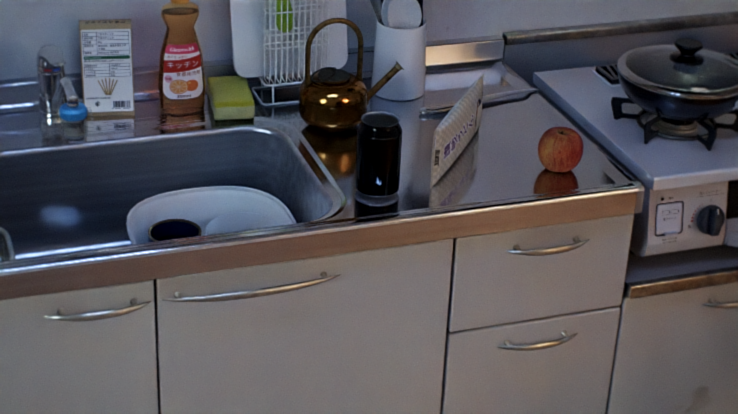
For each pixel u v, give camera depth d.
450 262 2.128
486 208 2.088
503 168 2.215
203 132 2.301
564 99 2.458
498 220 2.104
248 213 2.263
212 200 2.300
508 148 2.280
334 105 2.255
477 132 2.329
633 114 2.381
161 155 2.291
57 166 2.240
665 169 2.227
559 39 2.623
